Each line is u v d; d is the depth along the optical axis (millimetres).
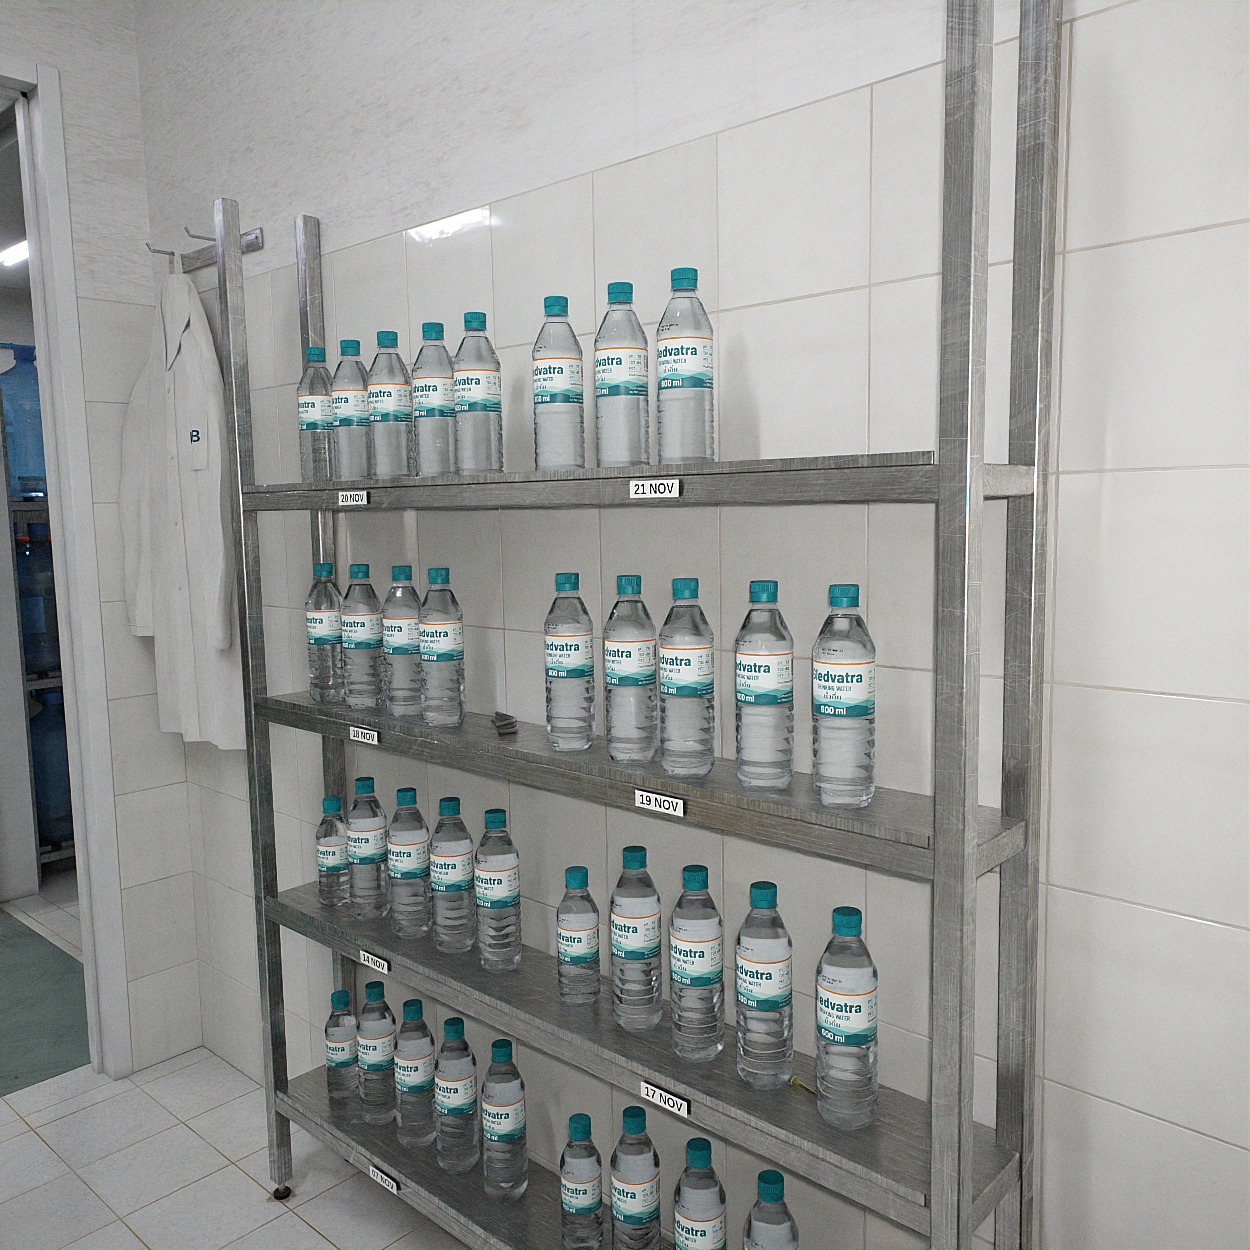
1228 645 964
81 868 2326
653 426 1394
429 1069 1724
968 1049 997
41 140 2130
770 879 1335
